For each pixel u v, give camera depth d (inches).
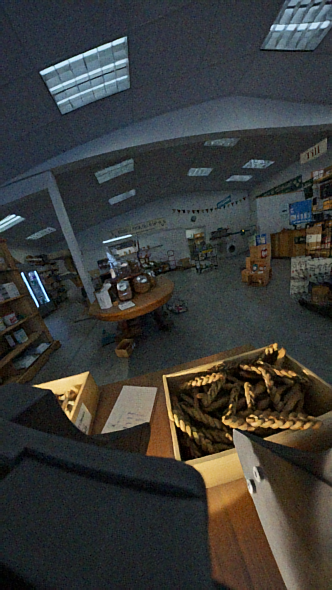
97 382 60.01
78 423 14.54
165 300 60.09
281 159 185.80
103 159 108.42
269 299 89.72
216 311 93.76
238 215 312.81
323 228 52.44
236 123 102.76
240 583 6.14
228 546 7.00
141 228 300.94
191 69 71.01
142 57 59.09
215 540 7.29
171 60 63.91
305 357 44.75
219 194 296.01
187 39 57.66
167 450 12.97
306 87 89.87
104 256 310.50
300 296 67.47
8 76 49.06
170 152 150.41
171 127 100.48
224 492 9.24
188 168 203.59
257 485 2.33
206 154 173.81
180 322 92.32
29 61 47.72
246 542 6.97
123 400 19.50
